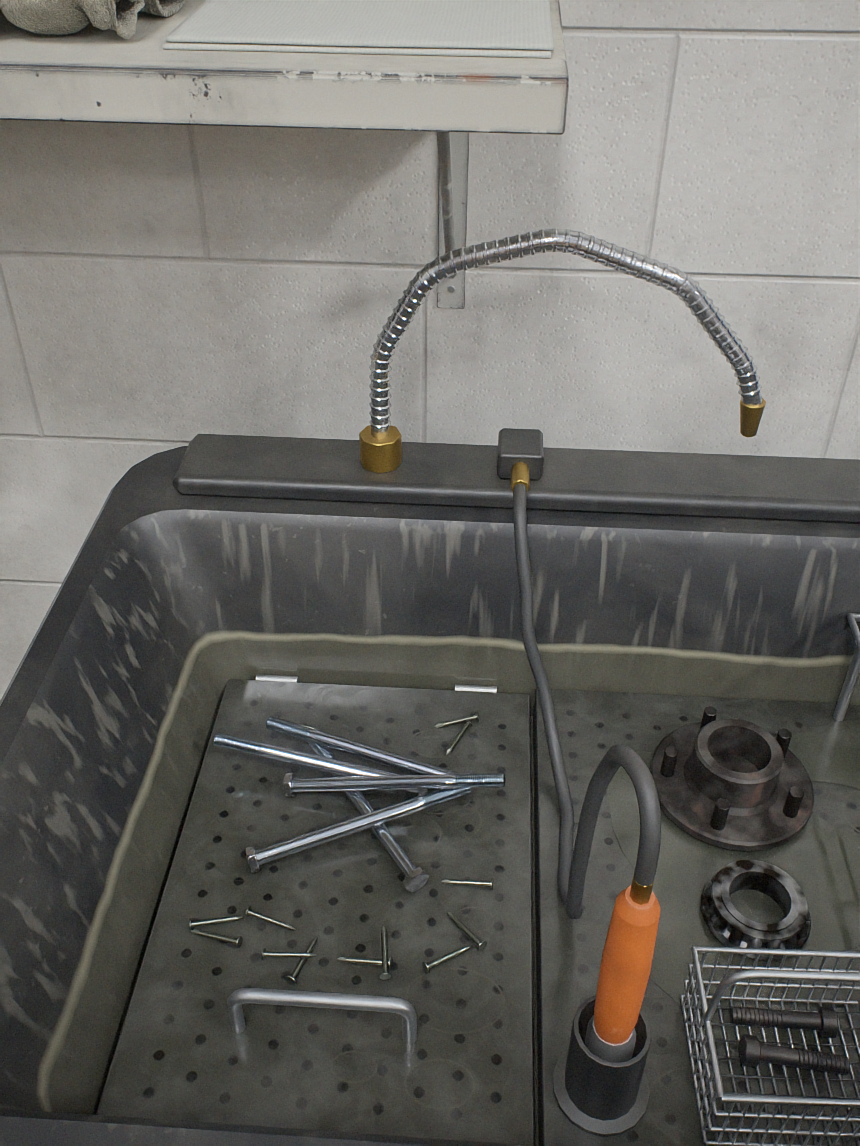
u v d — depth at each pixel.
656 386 1.065
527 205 0.963
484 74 0.665
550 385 1.072
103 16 0.698
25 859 0.719
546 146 0.931
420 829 0.894
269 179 0.965
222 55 0.695
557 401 1.083
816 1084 0.728
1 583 1.284
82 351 1.084
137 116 0.689
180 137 0.947
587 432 1.103
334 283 1.021
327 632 1.009
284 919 0.827
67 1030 0.716
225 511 0.954
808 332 1.020
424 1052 0.746
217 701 1.016
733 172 0.934
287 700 1.009
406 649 1.013
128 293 1.042
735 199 0.948
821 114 0.900
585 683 1.020
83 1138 0.537
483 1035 0.756
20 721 0.756
